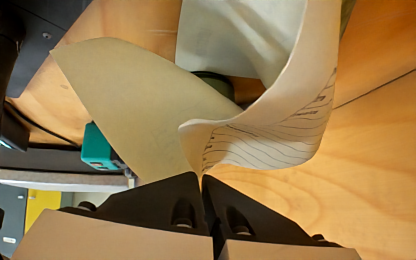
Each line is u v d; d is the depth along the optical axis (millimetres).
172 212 67
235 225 72
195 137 101
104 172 457
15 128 298
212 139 116
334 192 298
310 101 54
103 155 306
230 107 149
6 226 1544
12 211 1607
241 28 122
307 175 350
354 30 157
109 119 108
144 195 73
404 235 201
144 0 128
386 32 156
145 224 55
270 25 97
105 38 122
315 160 337
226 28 144
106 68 113
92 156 301
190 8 134
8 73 114
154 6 133
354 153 274
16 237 1554
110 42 122
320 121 82
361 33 159
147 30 153
